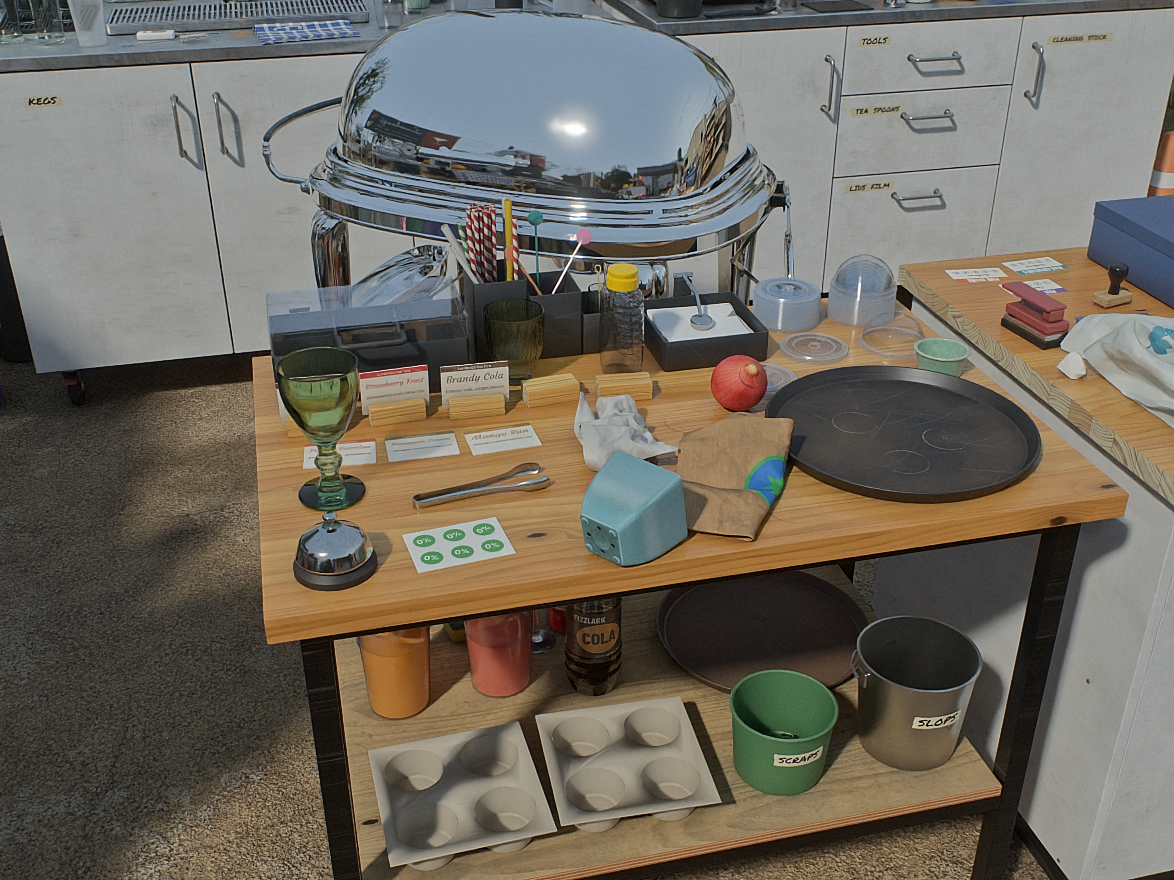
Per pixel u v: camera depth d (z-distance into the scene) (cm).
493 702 182.1
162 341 318.5
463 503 142.3
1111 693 166.9
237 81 293.4
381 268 261.7
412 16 318.4
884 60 329.6
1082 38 340.2
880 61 329.4
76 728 221.6
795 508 141.2
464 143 206.3
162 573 262.6
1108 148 358.5
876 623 173.5
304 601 126.3
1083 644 171.8
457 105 206.7
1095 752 172.1
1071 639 174.4
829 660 189.2
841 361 174.3
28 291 304.6
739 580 207.2
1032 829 190.7
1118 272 187.5
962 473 146.6
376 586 128.5
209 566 264.8
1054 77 343.8
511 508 141.4
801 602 201.9
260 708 225.9
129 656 238.9
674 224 200.8
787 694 172.8
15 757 215.3
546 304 171.3
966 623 202.9
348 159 221.0
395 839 153.7
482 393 160.4
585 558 132.7
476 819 156.5
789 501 142.5
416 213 209.7
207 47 287.9
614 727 170.9
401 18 316.2
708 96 204.6
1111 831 176.1
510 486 143.7
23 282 303.3
